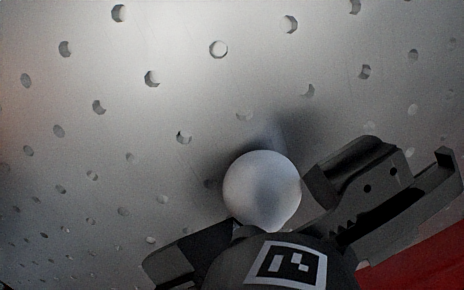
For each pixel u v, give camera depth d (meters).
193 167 0.189
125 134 0.169
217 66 0.148
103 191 0.197
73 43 0.129
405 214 0.067
